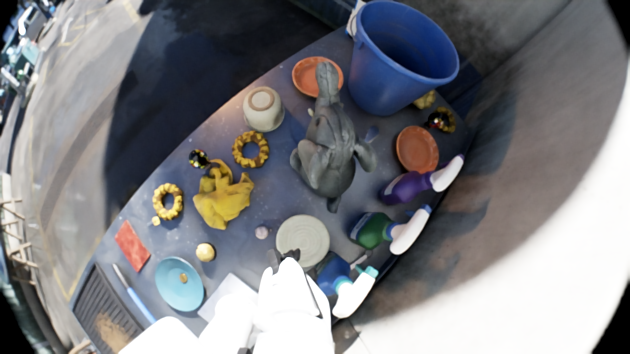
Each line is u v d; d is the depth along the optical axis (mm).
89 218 1038
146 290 417
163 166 518
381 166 588
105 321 330
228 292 446
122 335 332
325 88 360
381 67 400
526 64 497
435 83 370
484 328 149
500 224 273
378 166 587
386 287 438
